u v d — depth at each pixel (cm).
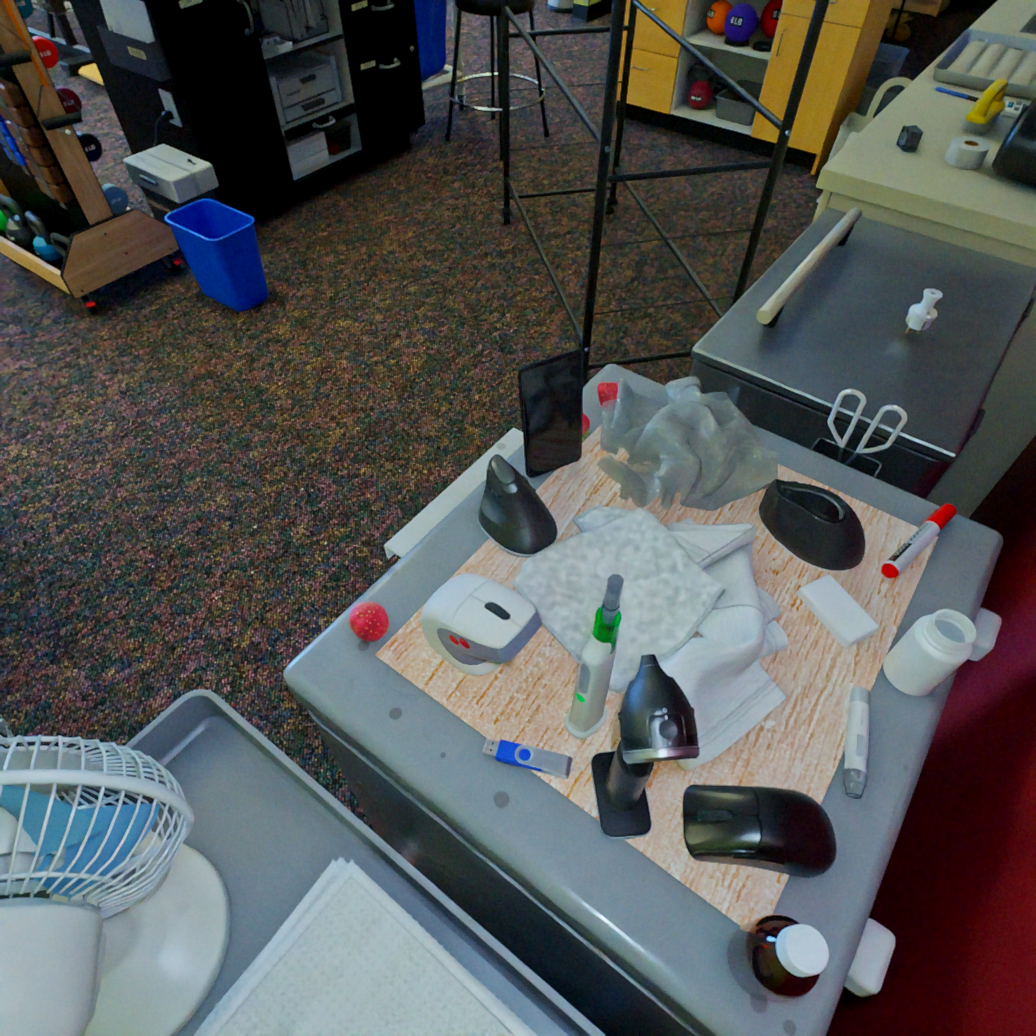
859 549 69.5
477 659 62.2
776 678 63.4
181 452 208.9
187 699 62.0
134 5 229.7
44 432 214.2
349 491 199.1
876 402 103.0
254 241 244.7
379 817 85.1
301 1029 45.3
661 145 356.1
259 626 170.0
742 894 51.8
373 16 292.8
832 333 114.2
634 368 236.8
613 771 51.4
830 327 115.3
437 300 262.8
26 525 190.1
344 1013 45.8
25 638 167.3
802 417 107.1
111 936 48.4
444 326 251.9
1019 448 155.4
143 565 181.6
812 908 51.4
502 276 274.0
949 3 523.8
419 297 264.0
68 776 38.1
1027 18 212.2
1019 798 66.8
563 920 56.5
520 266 279.0
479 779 57.4
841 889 52.3
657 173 172.8
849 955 49.7
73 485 199.9
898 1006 67.0
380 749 59.3
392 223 301.1
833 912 51.3
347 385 229.9
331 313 256.7
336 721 61.4
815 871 51.3
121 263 251.3
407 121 334.8
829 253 130.9
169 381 230.6
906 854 87.3
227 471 203.9
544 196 318.6
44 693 158.1
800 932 40.8
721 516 75.9
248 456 208.0
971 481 167.2
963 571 71.6
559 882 52.5
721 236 295.8
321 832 59.3
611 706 61.5
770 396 108.2
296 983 46.9
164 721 61.0
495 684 62.8
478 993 46.6
